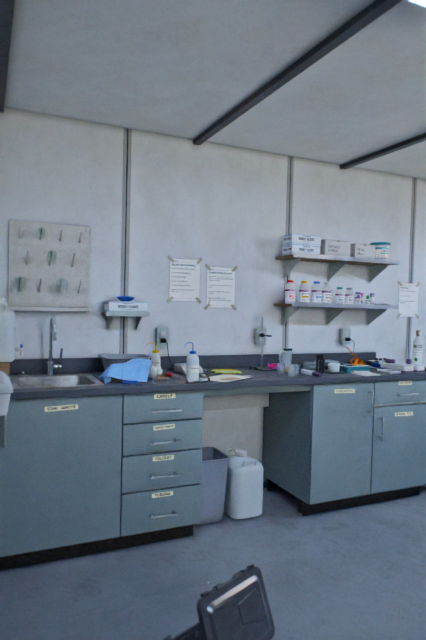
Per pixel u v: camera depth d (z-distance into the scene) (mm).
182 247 3371
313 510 3262
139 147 3223
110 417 2606
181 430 2773
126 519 2663
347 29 1932
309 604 2271
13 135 2913
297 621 2146
